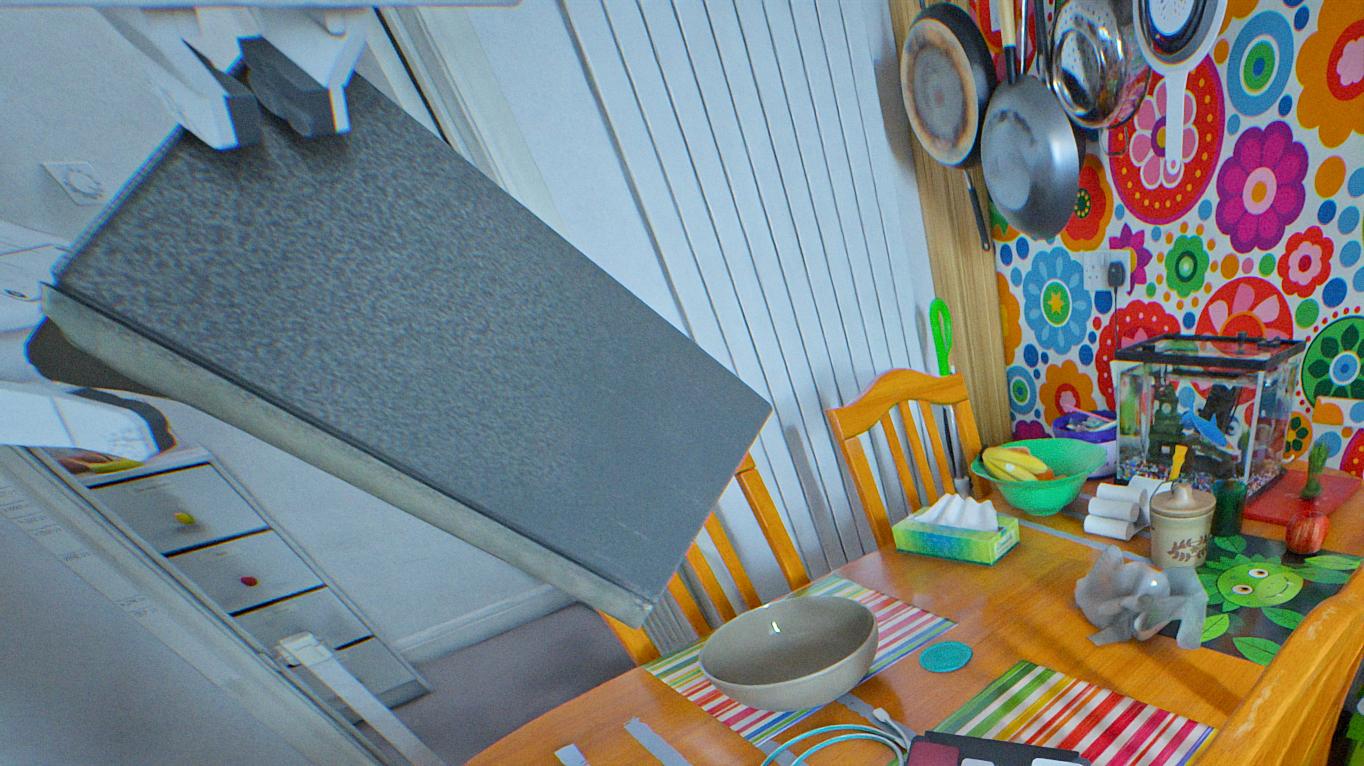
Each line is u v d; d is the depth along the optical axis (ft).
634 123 3.901
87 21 5.151
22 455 2.873
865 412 4.265
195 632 3.417
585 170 3.994
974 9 4.810
